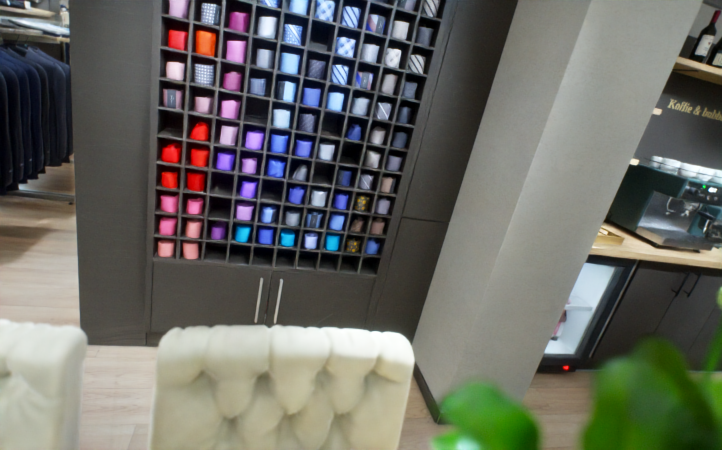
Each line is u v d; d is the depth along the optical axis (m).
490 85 1.821
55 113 2.757
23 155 2.345
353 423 0.837
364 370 0.812
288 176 1.844
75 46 1.479
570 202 1.608
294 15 1.571
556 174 1.543
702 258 2.327
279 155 1.740
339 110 1.734
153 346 2.020
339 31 1.759
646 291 2.349
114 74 1.539
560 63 1.417
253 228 1.888
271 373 0.771
